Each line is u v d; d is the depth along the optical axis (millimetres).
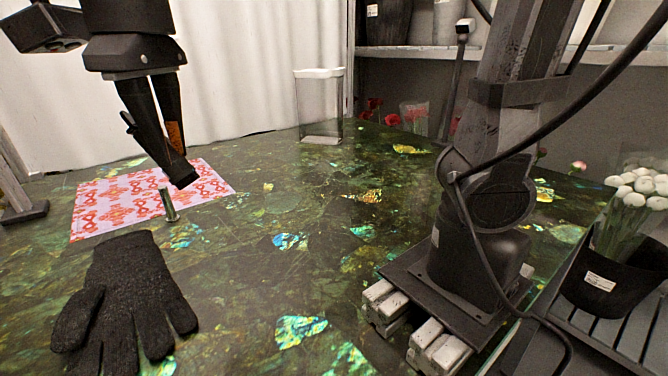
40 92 646
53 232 482
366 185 631
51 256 427
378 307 292
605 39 1000
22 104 646
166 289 348
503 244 244
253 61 928
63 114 682
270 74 974
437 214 285
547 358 995
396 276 321
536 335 1074
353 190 610
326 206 551
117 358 271
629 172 802
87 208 552
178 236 468
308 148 863
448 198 285
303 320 323
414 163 745
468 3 1327
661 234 1030
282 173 696
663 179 749
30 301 351
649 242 954
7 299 354
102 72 196
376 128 1062
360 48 1361
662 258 912
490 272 203
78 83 684
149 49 216
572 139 1160
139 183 651
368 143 901
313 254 424
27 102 647
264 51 933
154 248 414
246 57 914
